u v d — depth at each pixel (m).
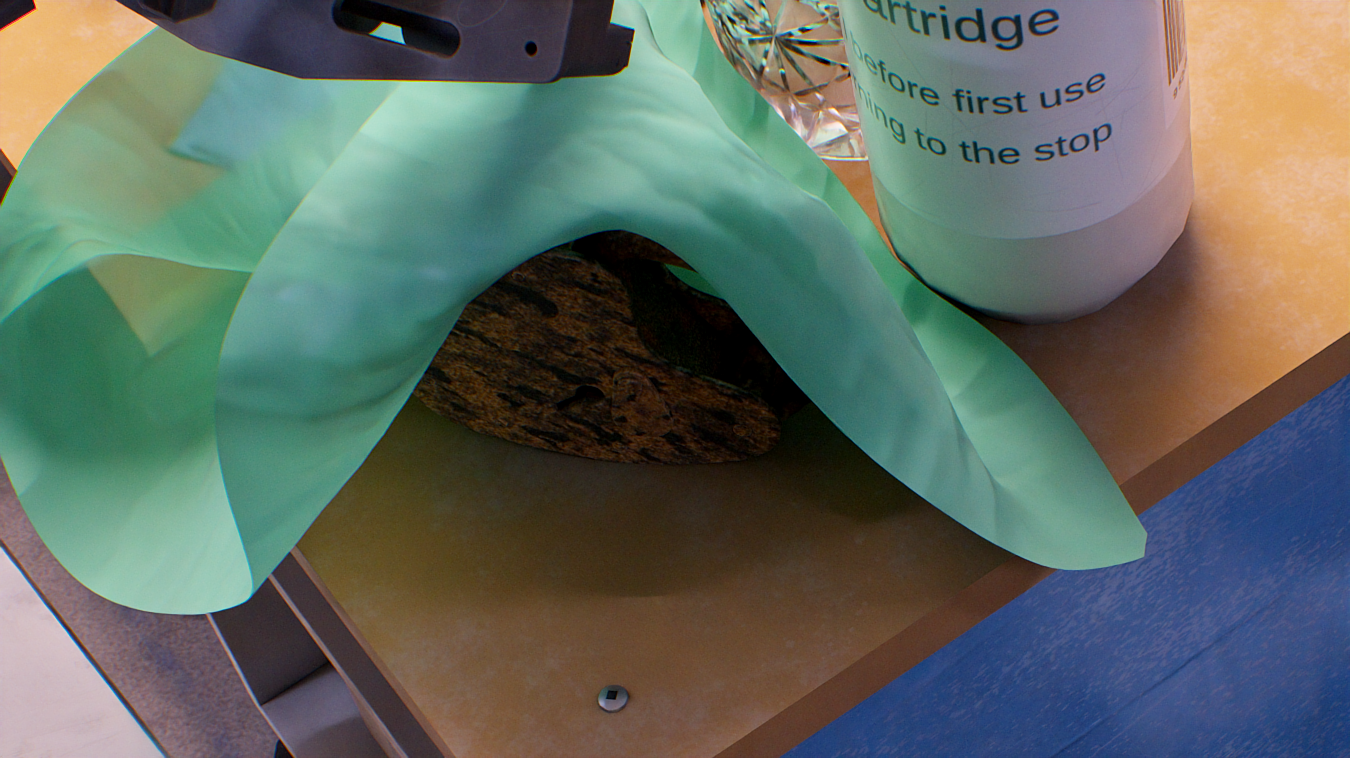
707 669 0.772
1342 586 0.946
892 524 0.788
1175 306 0.814
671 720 0.765
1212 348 0.805
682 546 0.793
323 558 0.806
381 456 0.822
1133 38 0.724
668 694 0.769
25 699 0.819
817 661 0.769
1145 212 0.778
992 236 0.769
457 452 0.819
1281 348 0.803
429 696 0.778
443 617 0.791
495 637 0.785
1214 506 0.864
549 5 0.588
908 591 0.777
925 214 0.774
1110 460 0.790
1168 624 0.895
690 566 0.789
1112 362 0.807
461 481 0.814
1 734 0.814
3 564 0.845
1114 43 0.721
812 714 0.772
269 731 1.860
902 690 0.830
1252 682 0.953
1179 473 0.800
